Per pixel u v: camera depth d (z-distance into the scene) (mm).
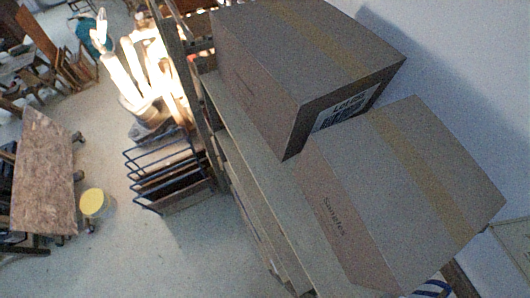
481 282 409
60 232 1430
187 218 1880
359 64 330
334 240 341
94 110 2511
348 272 328
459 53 314
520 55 233
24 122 1520
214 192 1878
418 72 405
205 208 1931
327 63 326
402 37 404
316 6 433
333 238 343
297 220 394
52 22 3847
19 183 1266
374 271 247
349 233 282
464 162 284
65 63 2572
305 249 368
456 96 350
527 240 295
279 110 340
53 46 2338
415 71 411
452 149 296
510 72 254
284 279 874
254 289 1599
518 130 270
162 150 2227
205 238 1797
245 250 1755
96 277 1582
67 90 2536
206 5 709
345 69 321
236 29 372
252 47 343
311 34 366
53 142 1782
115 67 1420
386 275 224
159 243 1759
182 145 2261
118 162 2145
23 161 1372
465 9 275
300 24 384
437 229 234
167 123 2177
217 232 1826
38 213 1317
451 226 235
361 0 450
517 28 224
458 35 303
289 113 315
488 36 263
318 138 301
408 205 250
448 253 219
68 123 2406
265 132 449
